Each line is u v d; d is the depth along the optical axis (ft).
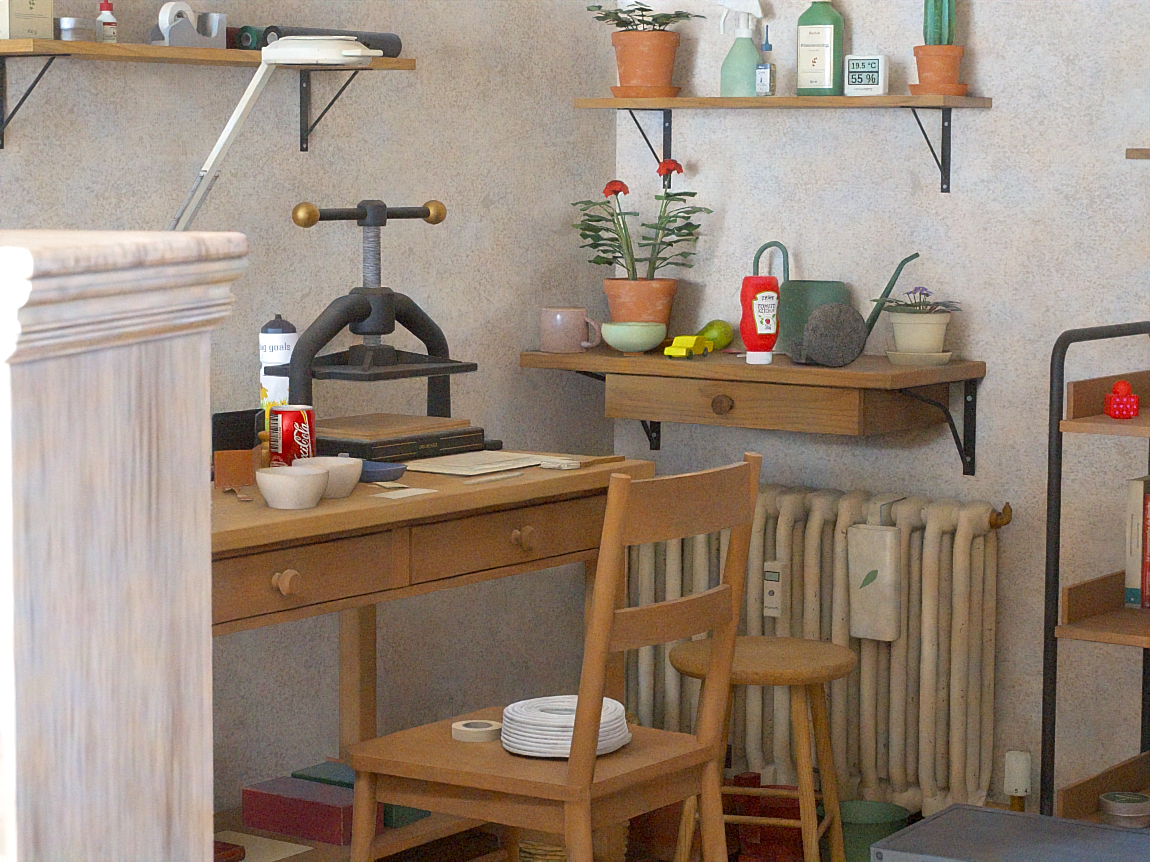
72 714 6.074
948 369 15.522
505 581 16.625
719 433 17.036
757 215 16.751
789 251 16.639
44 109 13.247
